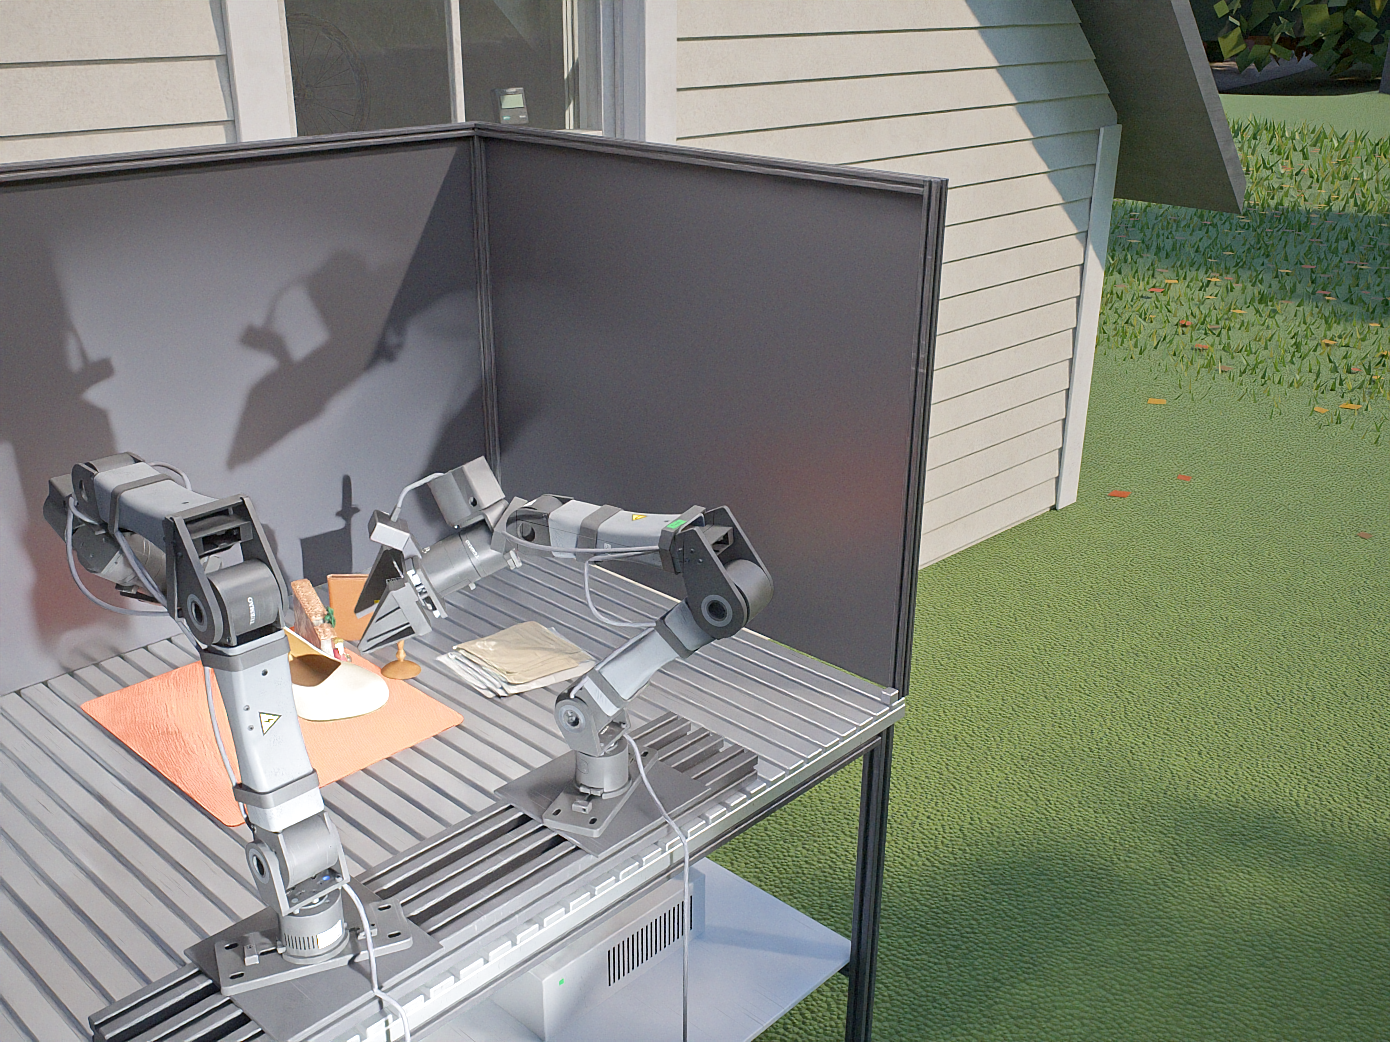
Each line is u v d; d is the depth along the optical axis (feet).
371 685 5.165
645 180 6.732
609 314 7.183
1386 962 8.136
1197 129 13.125
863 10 10.563
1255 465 16.359
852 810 9.577
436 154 7.376
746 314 6.506
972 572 13.387
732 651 6.873
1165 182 14.150
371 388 7.472
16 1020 4.474
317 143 6.782
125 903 4.991
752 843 9.207
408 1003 4.518
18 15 6.458
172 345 6.559
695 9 9.375
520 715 6.291
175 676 6.570
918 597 12.844
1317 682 11.352
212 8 7.085
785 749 6.037
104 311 6.272
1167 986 7.932
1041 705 10.966
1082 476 15.960
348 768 5.825
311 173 6.858
